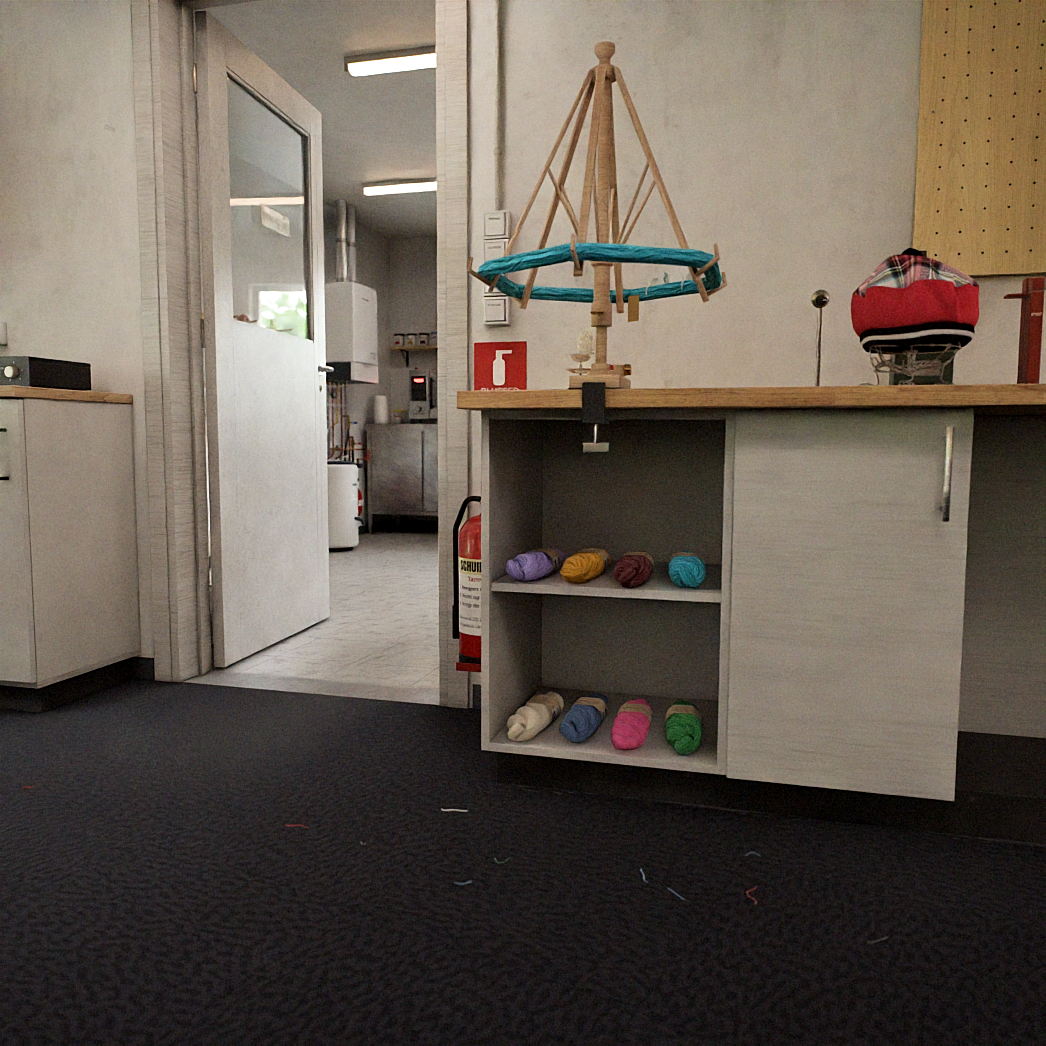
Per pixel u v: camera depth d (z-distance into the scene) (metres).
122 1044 1.098
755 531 1.683
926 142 2.033
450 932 1.352
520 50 2.295
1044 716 2.015
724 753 1.756
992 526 2.009
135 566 2.741
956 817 1.697
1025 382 1.715
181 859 1.584
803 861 1.587
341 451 6.656
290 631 3.368
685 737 1.797
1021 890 1.487
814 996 1.200
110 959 1.278
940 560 1.600
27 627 2.354
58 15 2.658
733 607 1.707
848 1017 1.156
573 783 1.900
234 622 2.947
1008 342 2.051
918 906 1.434
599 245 1.475
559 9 2.259
